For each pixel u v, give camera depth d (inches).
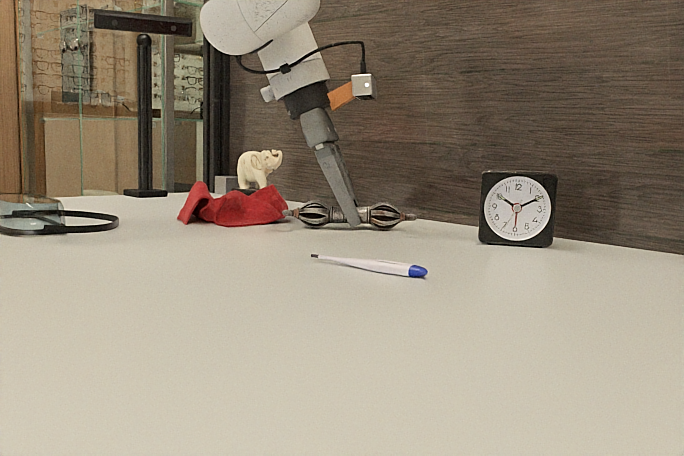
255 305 17.92
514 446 10.03
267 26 29.02
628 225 30.66
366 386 12.28
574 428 10.75
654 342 15.71
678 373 13.57
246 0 28.53
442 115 37.72
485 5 35.17
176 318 16.40
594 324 17.13
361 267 23.26
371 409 11.24
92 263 22.90
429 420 10.87
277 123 48.32
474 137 36.30
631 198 30.47
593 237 31.90
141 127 46.93
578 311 18.44
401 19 39.32
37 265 22.25
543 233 29.50
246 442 9.87
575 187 32.36
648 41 29.40
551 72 32.79
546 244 29.54
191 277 21.18
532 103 33.66
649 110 29.60
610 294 20.73
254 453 9.54
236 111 51.81
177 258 24.34
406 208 40.17
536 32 33.20
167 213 38.05
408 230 34.17
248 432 10.21
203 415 10.77
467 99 36.43
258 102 49.73
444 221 38.20
